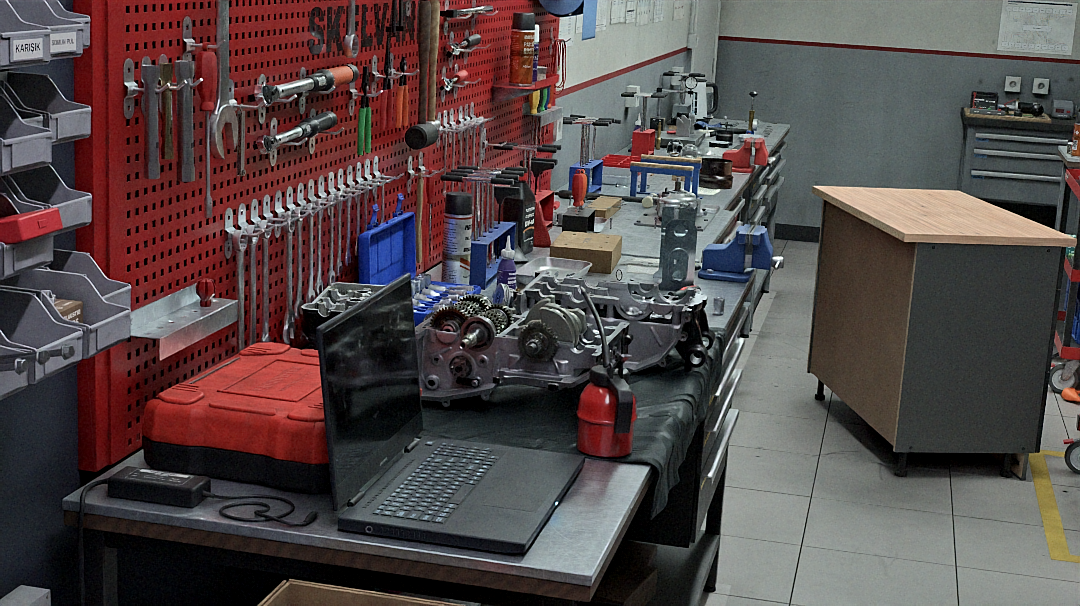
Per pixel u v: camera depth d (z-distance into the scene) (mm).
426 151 3789
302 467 2277
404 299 2445
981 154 8761
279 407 2341
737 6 9521
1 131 1763
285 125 2903
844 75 9456
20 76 2000
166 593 2689
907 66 9360
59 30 1789
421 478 2322
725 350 3615
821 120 9543
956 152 9395
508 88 4328
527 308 3099
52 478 2270
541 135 5147
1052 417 6165
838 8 9384
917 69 9350
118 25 2251
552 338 2684
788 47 9500
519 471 2382
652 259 4189
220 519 2181
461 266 3619
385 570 2130
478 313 2818
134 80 2315
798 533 4771
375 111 3392
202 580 2833
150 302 2441
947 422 5293
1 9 1732
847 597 4309
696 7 8469
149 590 2622
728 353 3671
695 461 3586
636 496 2387
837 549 4658
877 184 9543
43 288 1924
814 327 6202
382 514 2170
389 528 2139
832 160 9577
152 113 2290
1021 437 5343
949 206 5749
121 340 1891
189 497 2210
